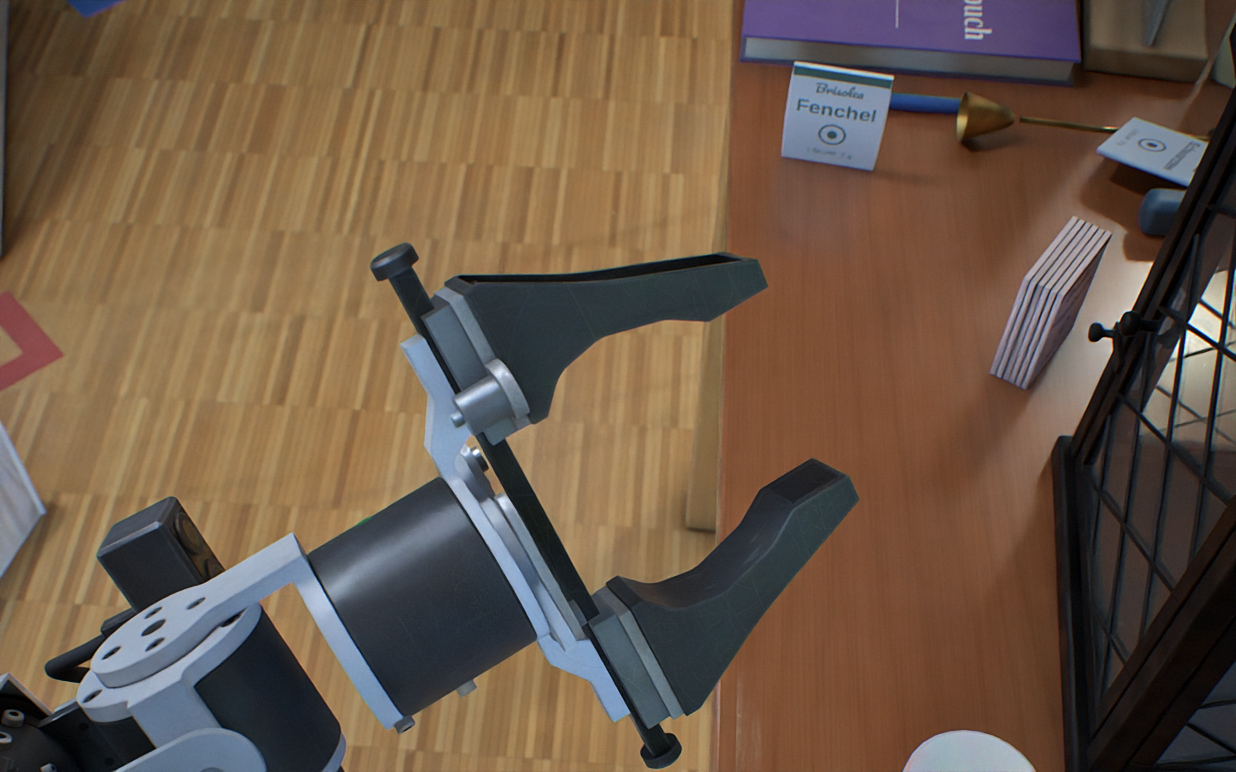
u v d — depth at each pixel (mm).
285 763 386
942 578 755
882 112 887
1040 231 899
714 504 1644
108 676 376
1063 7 989
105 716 373
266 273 1938
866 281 876
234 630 376
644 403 1804
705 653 426
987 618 741
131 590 447
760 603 426
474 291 371
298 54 2198
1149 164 894
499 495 387
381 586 380
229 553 1683
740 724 708
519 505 403
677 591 432
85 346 1867
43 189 2035
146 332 1880
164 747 365
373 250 1960
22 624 1631
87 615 1637
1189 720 619
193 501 1726
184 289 1923
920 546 767
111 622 462
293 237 1976
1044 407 819
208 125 2108
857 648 732
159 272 1941
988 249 890
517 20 2240
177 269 1944
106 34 2230
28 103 2140
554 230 1979
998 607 745
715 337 1410
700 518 1669
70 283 1931
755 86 980
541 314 378
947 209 911
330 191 2027
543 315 379
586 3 2263
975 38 971
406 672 385
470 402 371
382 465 1753
